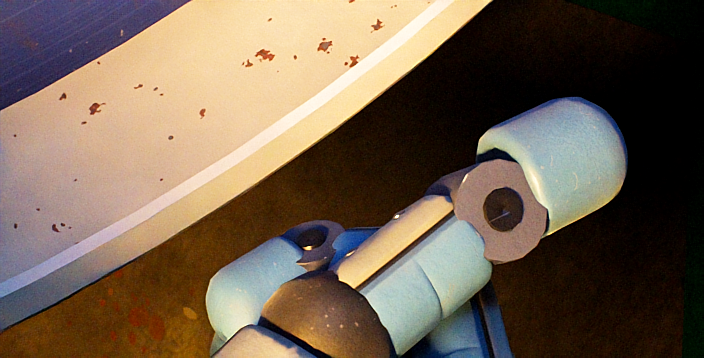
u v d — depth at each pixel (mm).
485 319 168
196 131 659
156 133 662
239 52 697
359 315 153
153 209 624
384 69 676
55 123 677
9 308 593
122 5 704
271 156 652
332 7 705
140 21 714
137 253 625
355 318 153
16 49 676
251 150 645
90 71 701
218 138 653
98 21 699
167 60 702
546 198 165
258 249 193
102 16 699
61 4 682
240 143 648
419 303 157
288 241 193
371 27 688
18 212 629
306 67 678
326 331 151
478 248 161
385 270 157
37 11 675
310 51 686
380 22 689
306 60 682
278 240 194
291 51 689
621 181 172
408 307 156
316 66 677
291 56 686
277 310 154
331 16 700
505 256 162
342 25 694
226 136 653
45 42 684
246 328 154
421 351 167
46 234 616
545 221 165
